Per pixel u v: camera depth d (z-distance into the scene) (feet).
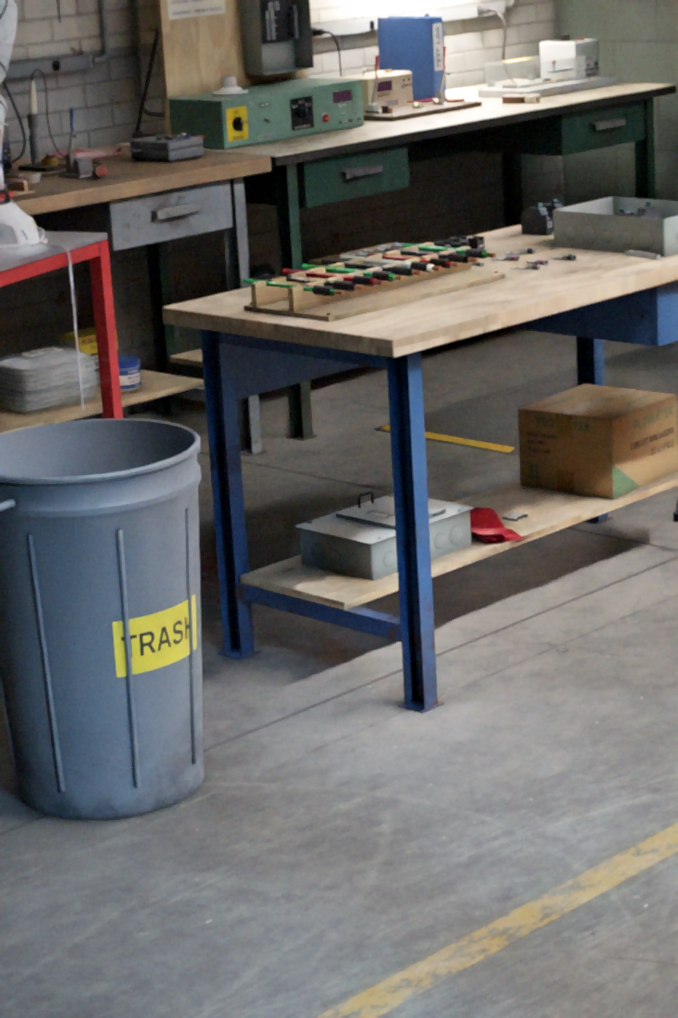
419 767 14.890
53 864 13.757
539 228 18.495
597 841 13.627
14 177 21.921
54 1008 12.003
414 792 14.498
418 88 26.402
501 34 28.380
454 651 17.014
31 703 14.252
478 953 12.325
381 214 27.352
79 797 14.337
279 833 14.005
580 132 25.855
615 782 14.468
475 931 12.578
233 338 16.381
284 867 13.527
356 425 23.970
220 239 25.577
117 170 22.016
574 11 28.890
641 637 17.075
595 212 18.252
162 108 24.690
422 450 15.430
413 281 16.566
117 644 14.015
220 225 22.195
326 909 12.954
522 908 12.818
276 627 17.784
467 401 24.544
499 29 28.339
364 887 13.202
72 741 14.213
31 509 13.730
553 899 12.905
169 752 14.417
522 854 13.512
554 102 25.631
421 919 12.763
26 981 12.315
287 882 13.326
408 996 11.906
